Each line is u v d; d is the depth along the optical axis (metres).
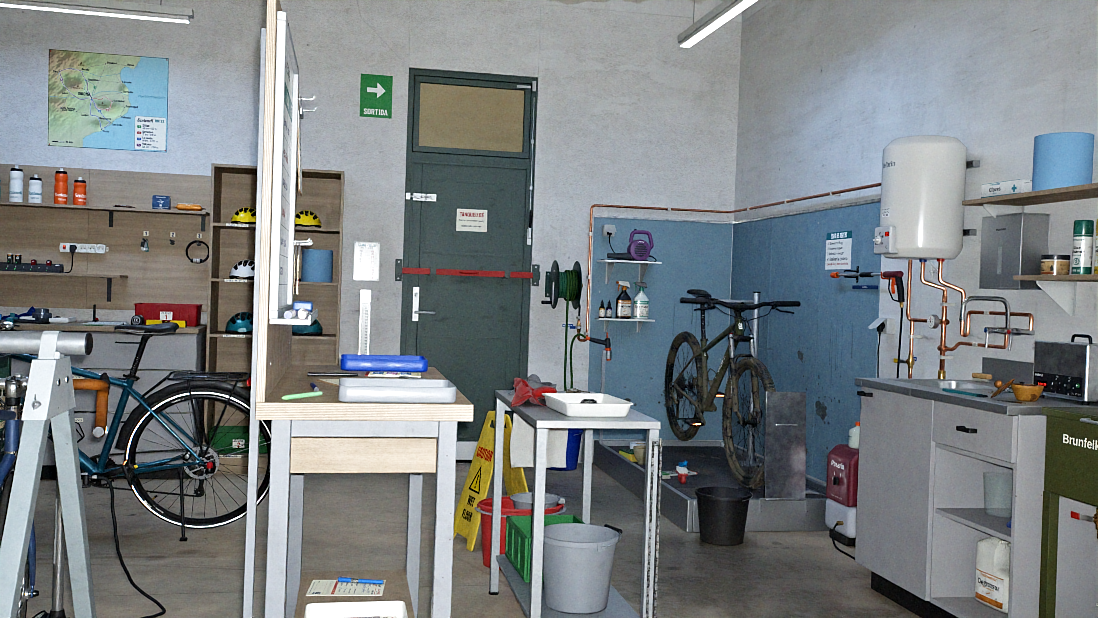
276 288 2.123
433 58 6.863
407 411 2.161
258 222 2.193
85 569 2.503
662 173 7.199
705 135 7.255
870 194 5.410
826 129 5.933
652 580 3.225
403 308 6.882
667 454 6.815
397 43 6.813
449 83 6.911
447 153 6.922
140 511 5.226
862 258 5.458
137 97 6.500
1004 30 4.356
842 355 5.642
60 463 2.347
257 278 2.195
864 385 4.209
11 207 6.359
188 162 6.571
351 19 6.751
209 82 6.585
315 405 2.123
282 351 2.641
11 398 2.619
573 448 6.798
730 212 7.230
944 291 4.618
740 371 5.856
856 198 5.556
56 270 6.261
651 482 3.178
